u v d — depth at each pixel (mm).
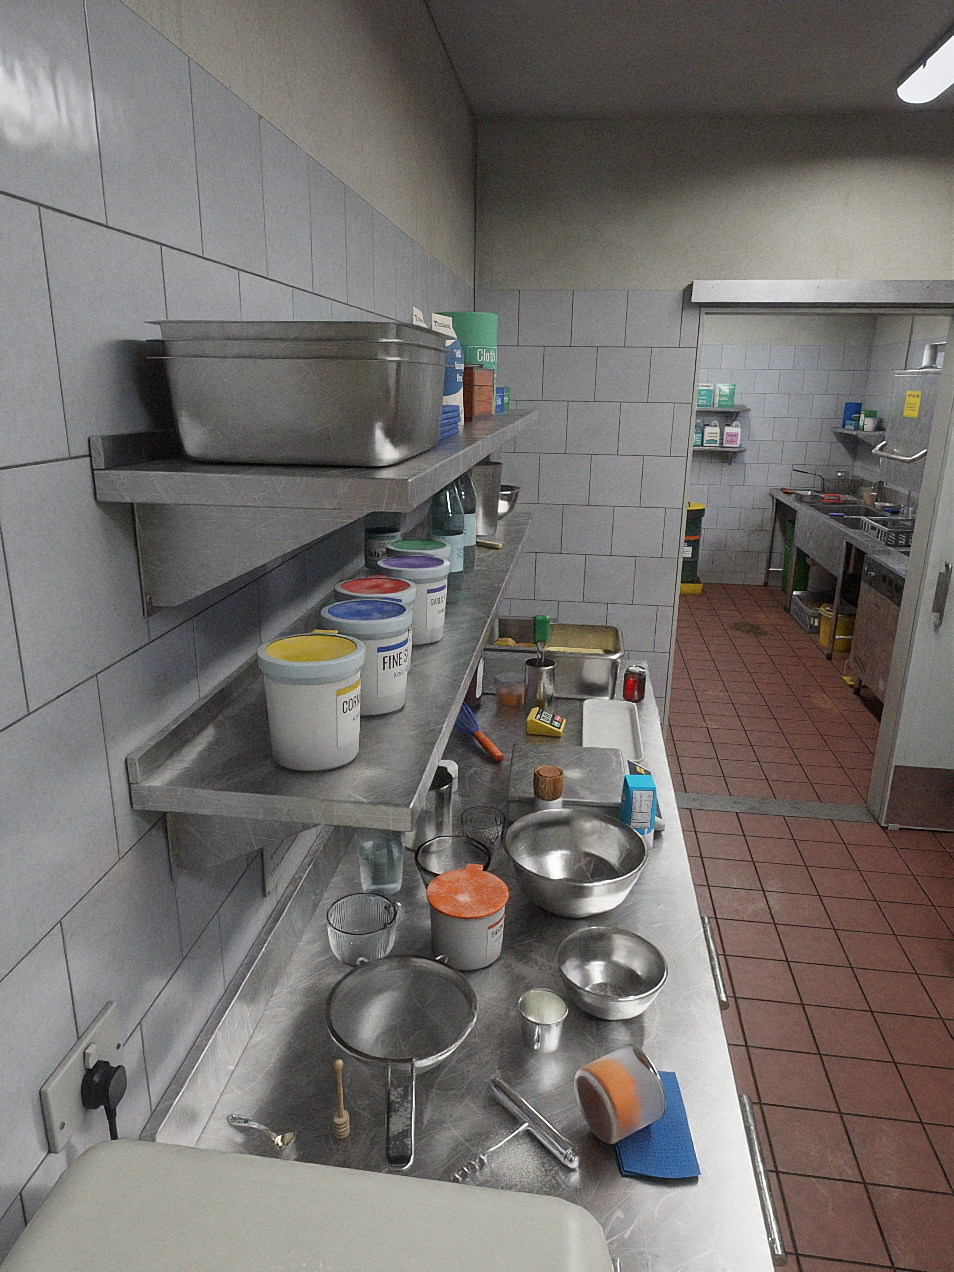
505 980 1316
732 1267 893
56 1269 559
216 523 848
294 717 869
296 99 1243
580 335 3198
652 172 3008
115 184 784
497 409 2251
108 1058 835
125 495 770
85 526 766
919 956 2767
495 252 3156
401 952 1377
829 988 2614
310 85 1299
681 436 3255
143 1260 566
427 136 2195
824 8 2077
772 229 3009
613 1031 1216
